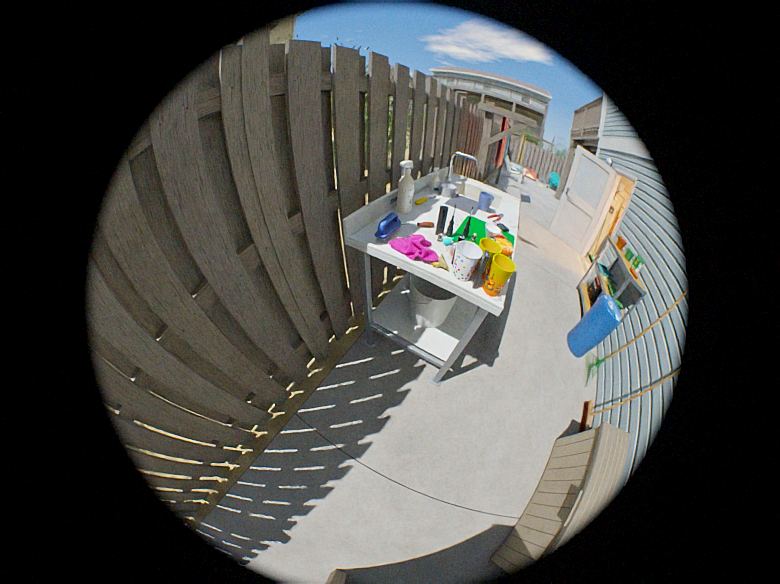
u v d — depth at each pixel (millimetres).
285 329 1027
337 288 1200
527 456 915
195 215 345
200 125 209
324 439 1083
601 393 1006
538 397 1214
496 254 587
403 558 463
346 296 1374
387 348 1528
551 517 325
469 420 1173
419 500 815
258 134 366
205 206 362
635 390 529
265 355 950
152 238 237
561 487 484
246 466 833
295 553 397
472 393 1299
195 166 263
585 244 2441
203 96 132
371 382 1361
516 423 1110
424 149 1231
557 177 5761
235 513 506
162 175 182
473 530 582
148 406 259
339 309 1326
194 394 500
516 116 1064
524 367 1397
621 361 882
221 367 630
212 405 604
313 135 537
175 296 371
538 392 1242
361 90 538
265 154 435
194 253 394
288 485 817
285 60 218
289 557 349
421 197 1100
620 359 917
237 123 285
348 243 824
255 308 722
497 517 619
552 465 744
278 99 355
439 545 530
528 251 2423
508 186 4459
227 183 424
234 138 313
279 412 1163
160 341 344
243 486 710
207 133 249
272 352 913
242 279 612
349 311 1587
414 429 1154
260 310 751
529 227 2925
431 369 1427
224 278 537
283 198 601
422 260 741
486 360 1459
